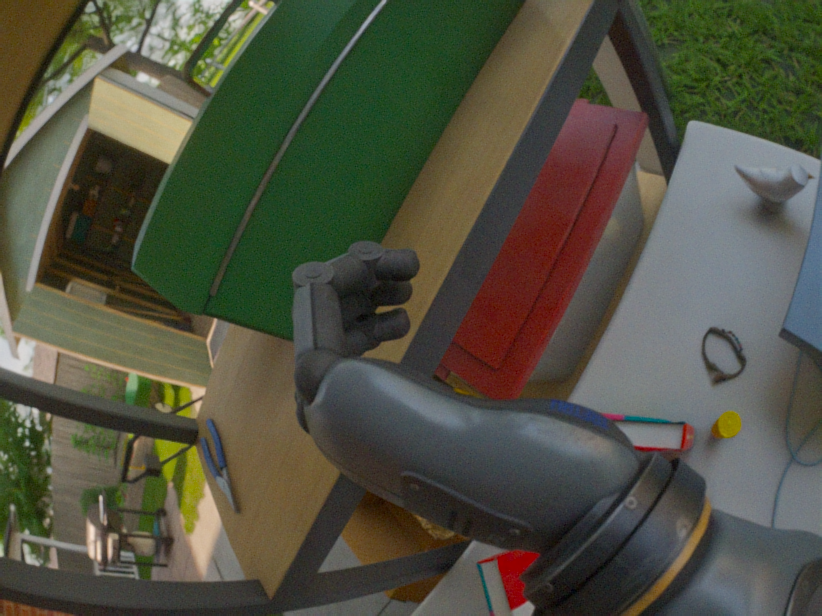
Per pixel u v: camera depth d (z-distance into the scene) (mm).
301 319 133
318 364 117
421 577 522
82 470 5860
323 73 256
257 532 373
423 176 346
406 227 341
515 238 514
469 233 292
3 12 86
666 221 473
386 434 103
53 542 3622
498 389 477
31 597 139
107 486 6004
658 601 65
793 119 784
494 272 523
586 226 453
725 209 412
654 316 458
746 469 321
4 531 3961
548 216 488
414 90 309
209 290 275
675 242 458
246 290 295
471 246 296
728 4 941
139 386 3606
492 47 333
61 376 5144
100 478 6211
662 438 252
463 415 101
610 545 74
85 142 2983
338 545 1713
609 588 68
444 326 314
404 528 1320
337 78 265
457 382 670
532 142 292
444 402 105
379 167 323
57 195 2176
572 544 81
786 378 314
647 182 651
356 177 314
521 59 306
